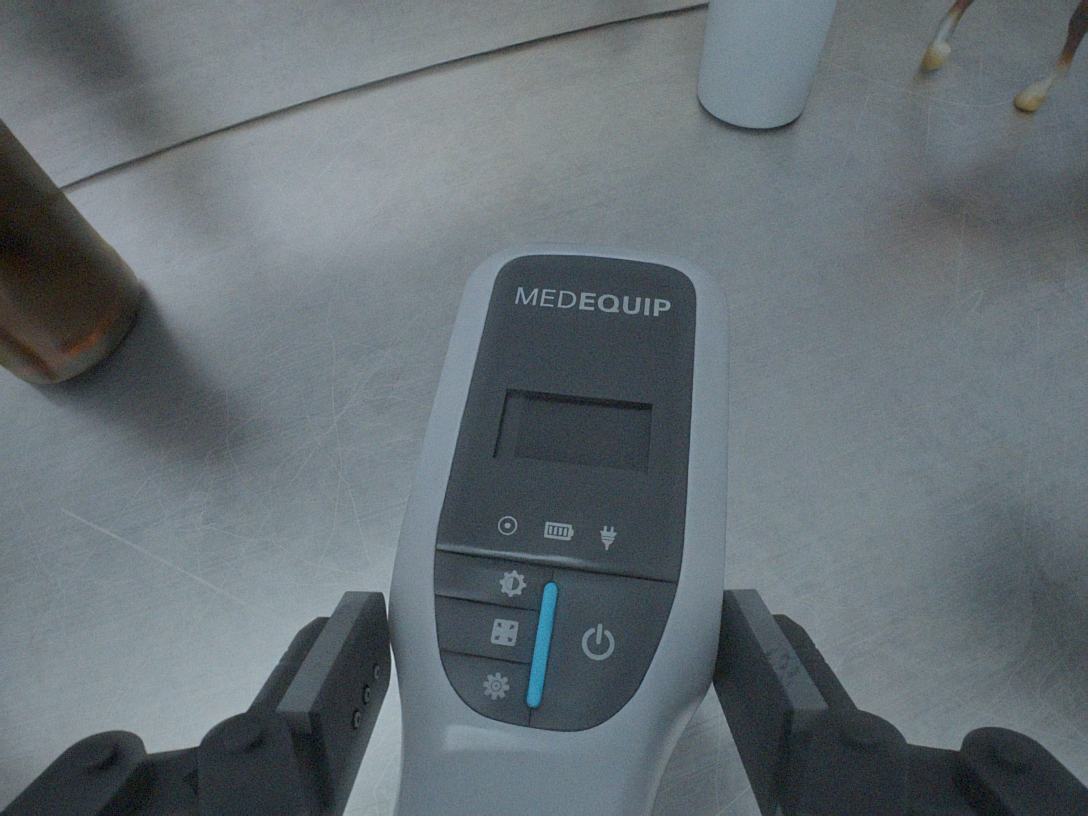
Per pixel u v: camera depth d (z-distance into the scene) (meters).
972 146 0.238
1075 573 0.156
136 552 0.177
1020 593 0.155
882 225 0.219
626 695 0.099
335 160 0.255
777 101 0.233
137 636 0.165
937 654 0.150
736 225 0.223
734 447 0.182
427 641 0.106
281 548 0.175
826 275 0.210
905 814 0.062
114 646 0.164
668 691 0.102
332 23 0.247
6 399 0.208
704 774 0.141
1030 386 0.184
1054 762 0.066
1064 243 0.211
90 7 0.205
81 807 0.062
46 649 0.164
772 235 0.220
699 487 0.118
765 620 0.104
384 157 0.253
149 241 0.241
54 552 0.178
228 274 0.228
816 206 0.225
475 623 0.107
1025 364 0.188
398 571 0.118
